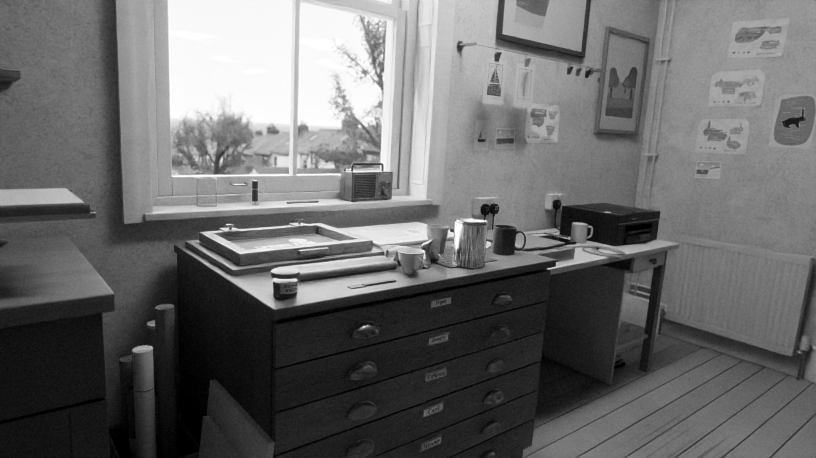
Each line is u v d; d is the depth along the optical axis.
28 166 1.563
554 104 3.030
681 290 3.475
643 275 3.765
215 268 1.564
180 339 1.888
